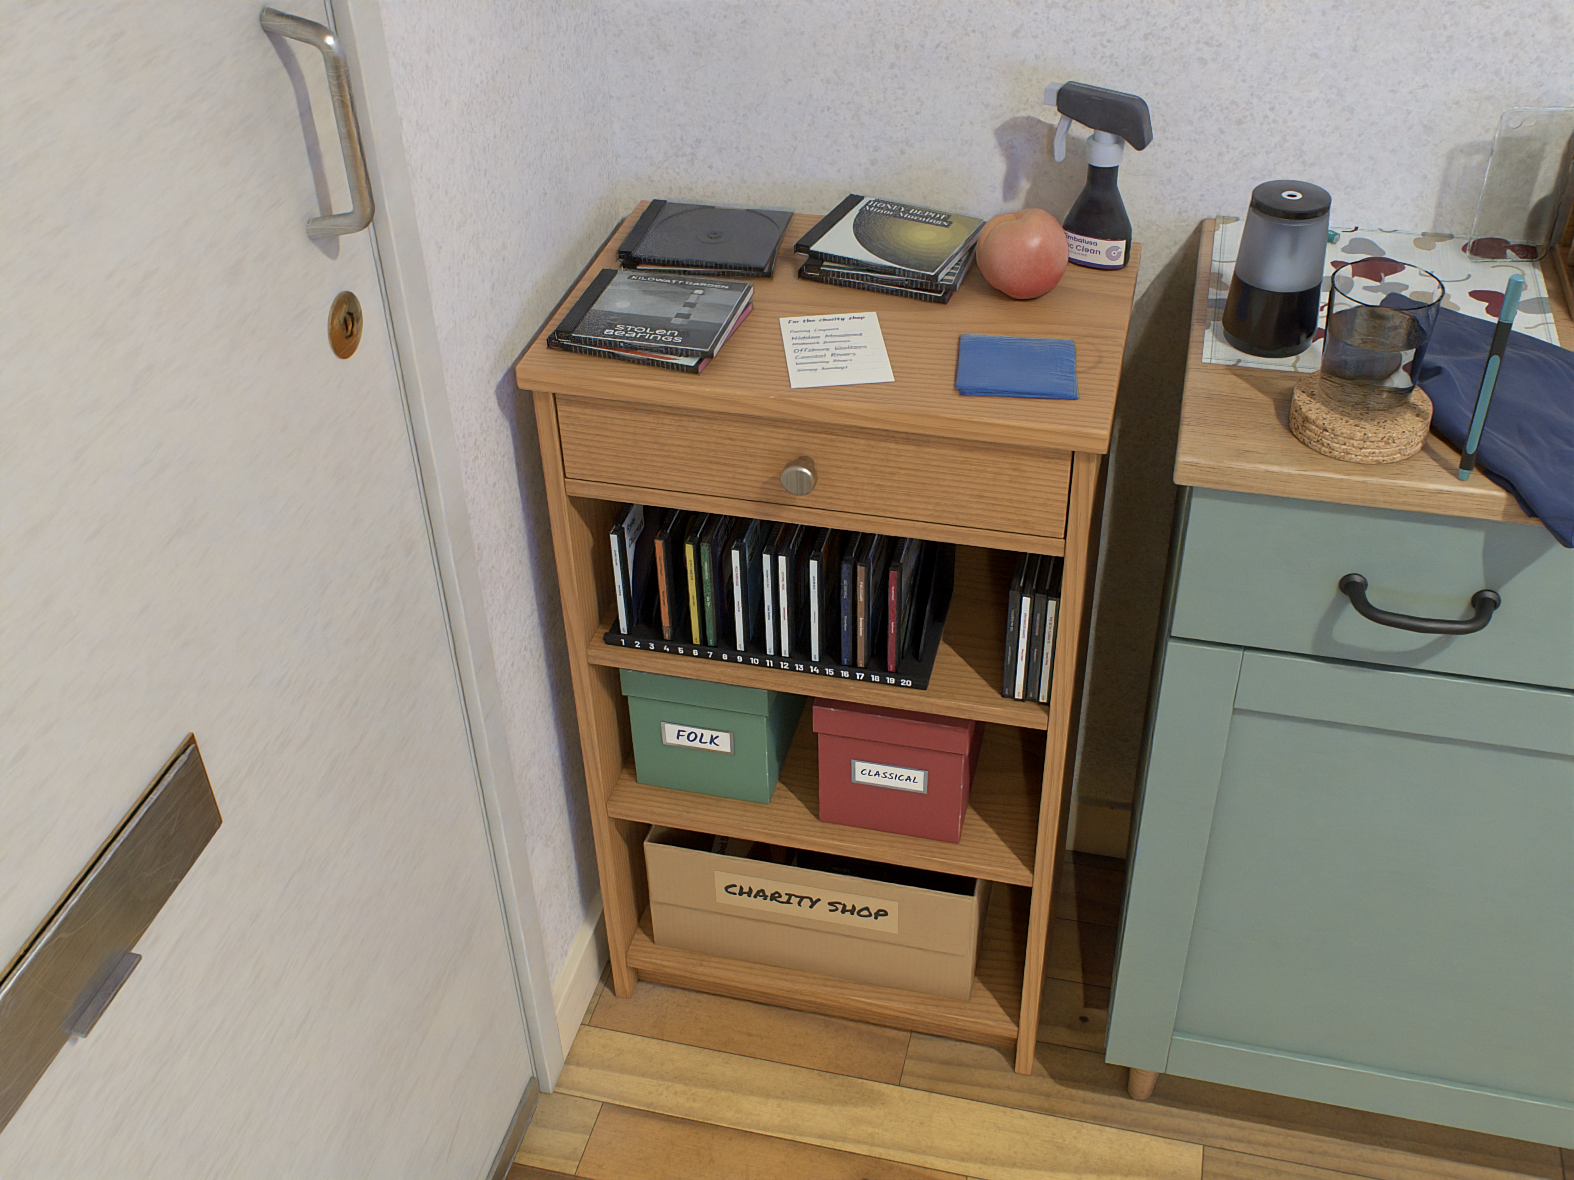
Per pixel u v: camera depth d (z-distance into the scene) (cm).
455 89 127.6
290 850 117.4
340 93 101.9
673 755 168.7
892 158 157.9
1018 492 134.8
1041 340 138.8
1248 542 125.5
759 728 163.4
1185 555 127.6
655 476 142.9
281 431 108.8
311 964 122.9
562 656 168.7
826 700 158.3
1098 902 199.3
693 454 140.5
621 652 157.1
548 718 167.0
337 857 124.8
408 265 120.4
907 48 151.1
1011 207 157.9
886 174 159.0
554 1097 179.0
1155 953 155.2
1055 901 188.3
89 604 91.2
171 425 96.6
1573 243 140.1
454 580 136.4
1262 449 121.8
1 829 86.4
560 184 151.5
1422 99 142.8
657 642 156.2
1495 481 117.4
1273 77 144.7
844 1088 179.1
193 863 103.9
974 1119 175.7
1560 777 132.6
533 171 144.9
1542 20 136.7
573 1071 181.7
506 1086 168.9
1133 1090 176.4
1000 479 134.4
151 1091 103.7
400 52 118.1
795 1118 176.3
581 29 151.6
